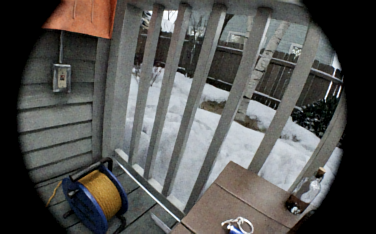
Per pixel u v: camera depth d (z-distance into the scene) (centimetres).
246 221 20.8
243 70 36.2
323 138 29.1
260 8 31.3
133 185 80.5
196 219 19.7
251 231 19.1
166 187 60.1
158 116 56.6
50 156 64.5
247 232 19.0
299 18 28.7
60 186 65.1
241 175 31.6
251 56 34.6
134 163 75.0
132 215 64.1
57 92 58.0
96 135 82.2
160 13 50.5
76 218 54.1
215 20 38.2
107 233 53.1
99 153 88.8
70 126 68.7
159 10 49.6
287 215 22.9
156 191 64.3
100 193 45.5
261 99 376.6
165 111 56.7
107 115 74.8
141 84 59.6
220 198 24.3
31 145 55.0
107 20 54.2
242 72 36.5
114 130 76.9
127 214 63.8
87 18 47.8
